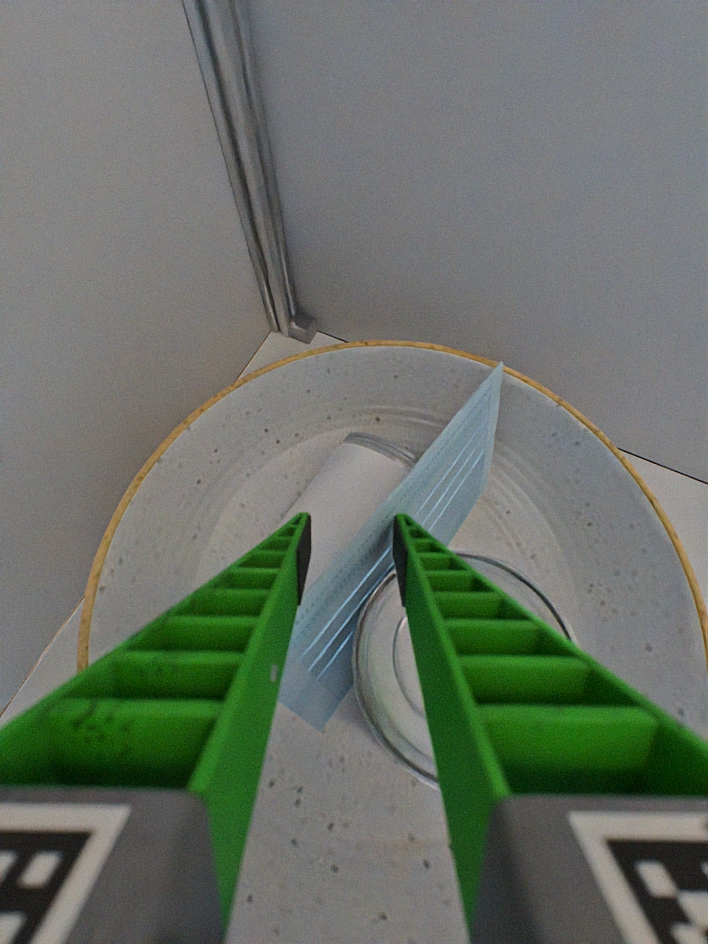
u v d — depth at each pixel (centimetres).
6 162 13.4
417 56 16.1
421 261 24.3
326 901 15.7
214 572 23.7
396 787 20.4
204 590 9.0
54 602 24.2
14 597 21.2
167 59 16.9
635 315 21.3
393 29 15.7
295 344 34.4
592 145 16.1
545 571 24.1
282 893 15.5
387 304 28.6
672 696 17.1
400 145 19.2
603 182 16.9
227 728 5.4
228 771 5.3
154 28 15.9
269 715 8.0
